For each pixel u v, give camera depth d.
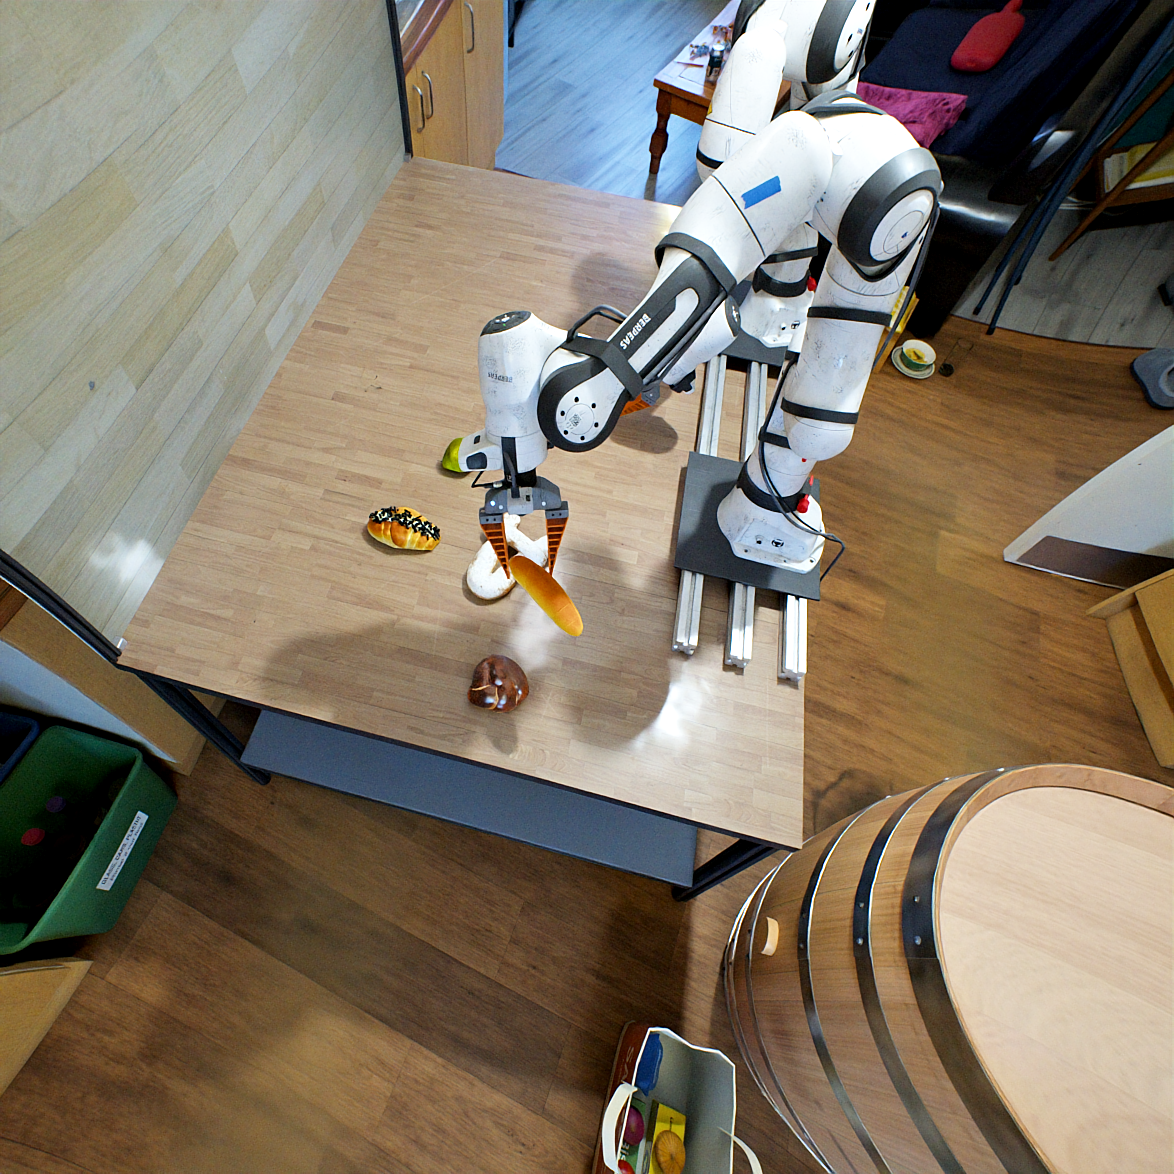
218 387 1.314
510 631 1.223
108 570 1.111
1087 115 2.347
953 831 0.916
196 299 1.194
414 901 1.705
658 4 4.488
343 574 1.265
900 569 2.305
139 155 1.024
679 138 3.687
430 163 1.991
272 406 1.468
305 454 1.405
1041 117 2.587
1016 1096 0.808
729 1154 1.233
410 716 1.132
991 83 3.119
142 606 1.208
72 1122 1.486
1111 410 2.740
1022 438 2.656
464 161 2.818
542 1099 1.513
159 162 1.060
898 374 2.808
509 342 0.787
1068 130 2.330
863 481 2.497
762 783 1.109
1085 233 3.311
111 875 1.562
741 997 1.428
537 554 1.257
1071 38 2.427
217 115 1.168
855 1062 0.981
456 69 2.502
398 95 1.858
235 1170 1.442
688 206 0.728
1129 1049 0.846
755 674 1.207
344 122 1.591
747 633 1.202
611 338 0.730
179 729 1.647
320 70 1.454
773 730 1.156
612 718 1.150
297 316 1.562
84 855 1.440
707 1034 1.593
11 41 0.883
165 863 1.715
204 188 1.160
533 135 3.617
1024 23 3.297
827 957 1.054
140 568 1.191
